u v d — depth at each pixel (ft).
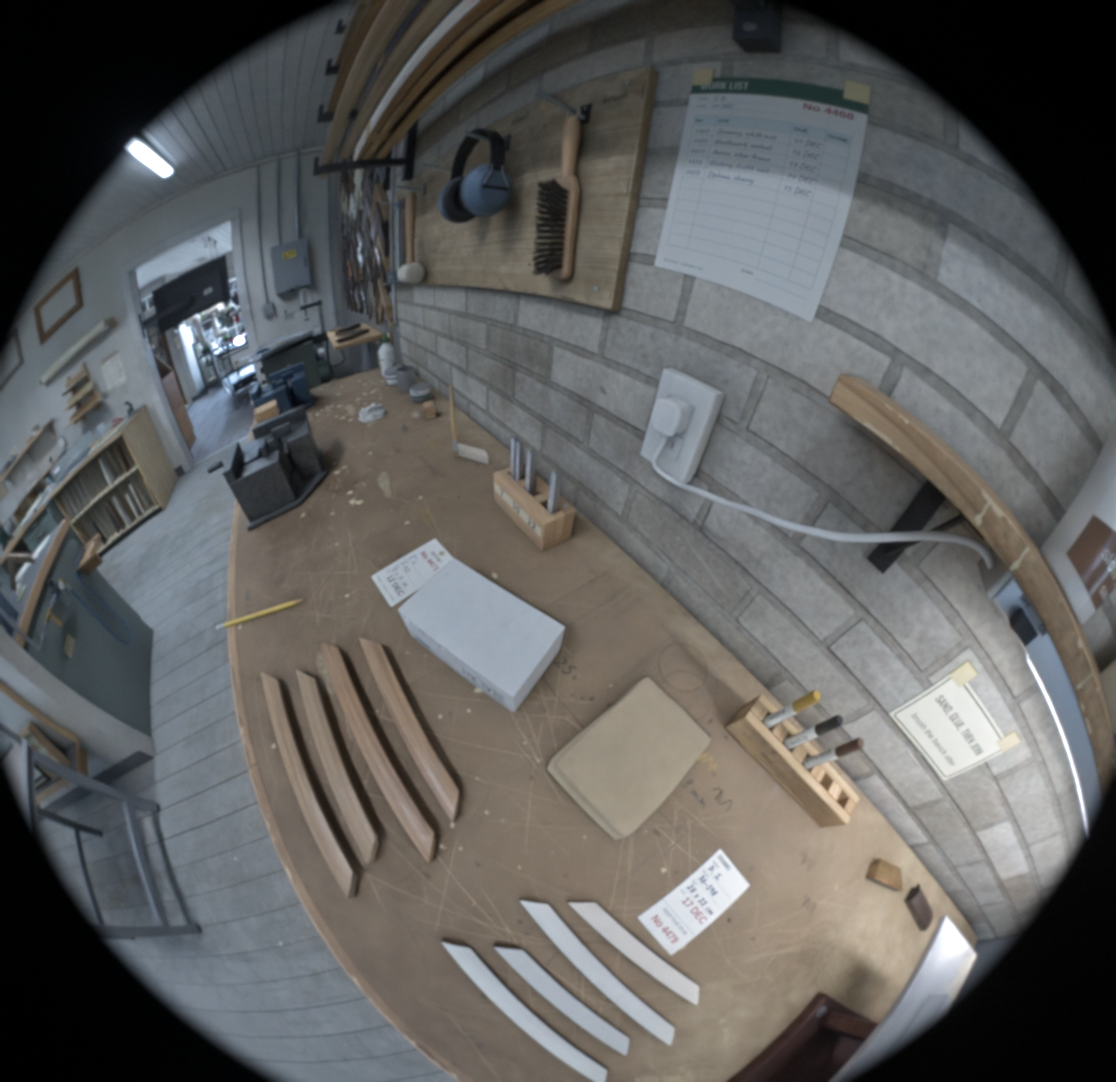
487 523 1.806
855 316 0.513
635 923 0.650
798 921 0.547
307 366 5.506
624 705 1.180
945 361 0.354
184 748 2.205
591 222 0.916
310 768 0.862
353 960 0.398
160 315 2.933
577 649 1.366
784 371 0.779
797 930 0.517
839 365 0.629
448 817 0.868
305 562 1.479
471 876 0.738
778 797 0.949
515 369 1.896
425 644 1.256
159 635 3.089
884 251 0.328
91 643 1.314
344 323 7.577
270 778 0.779
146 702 2.211
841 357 0.612
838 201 0.326
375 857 0.712
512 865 0.784
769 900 0.648
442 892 0.680
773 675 1.269
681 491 1.340
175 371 8.827
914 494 0.582
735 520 1.178
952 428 0.414
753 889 0.695
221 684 3.062
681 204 0.675
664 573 1.632
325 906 0.521
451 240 1.653
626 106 0.439
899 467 0.599
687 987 0.421
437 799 0.869
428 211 1.670
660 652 1.389
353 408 2.728
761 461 0.990
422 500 1.884
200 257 5.716
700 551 1.387
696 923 0.629
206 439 7.657
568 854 0.827
